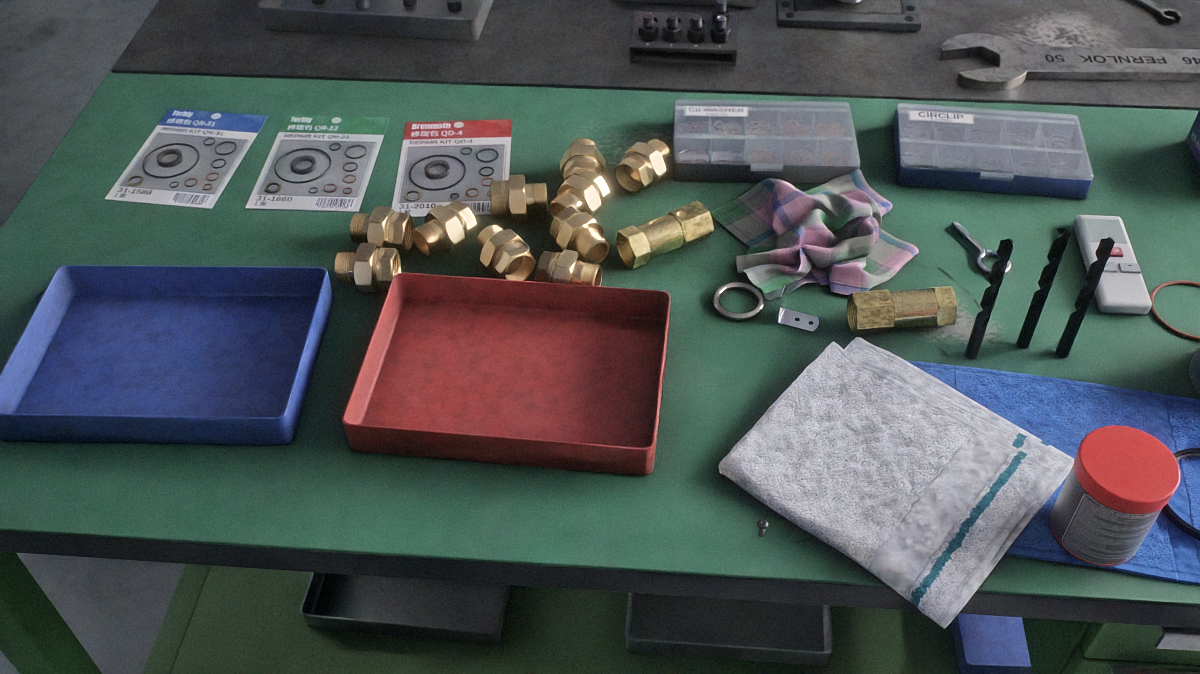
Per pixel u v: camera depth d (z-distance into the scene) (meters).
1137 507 0.861
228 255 1.216
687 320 1.138
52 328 1.136
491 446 0.997
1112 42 1.482
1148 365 1.086
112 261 1.213
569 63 1.466
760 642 1.573
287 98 1.420
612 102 1.404
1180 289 1.158
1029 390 1.060
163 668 1.577
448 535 0.964
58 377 1.094
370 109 1.401
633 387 1.074
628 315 1.139
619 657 1.562
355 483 1.003
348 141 1.354
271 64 1.475
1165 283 1.160
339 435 1.041
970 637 1.573
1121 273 1.150
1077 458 0.892
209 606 1.627
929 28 1.512
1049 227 1.228
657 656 1.562
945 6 1.551
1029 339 1.093
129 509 0.987
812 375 1.061
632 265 1.178
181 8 1.578
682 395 1.069
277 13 1.513
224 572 1.666
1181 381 1.072
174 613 1.637
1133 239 1.213
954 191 1.273
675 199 1.271
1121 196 1.263
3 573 1.157
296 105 1.409
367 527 0.971
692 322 1.136
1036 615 0.940
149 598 1.860
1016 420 1.036
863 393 1.047
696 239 1.201
